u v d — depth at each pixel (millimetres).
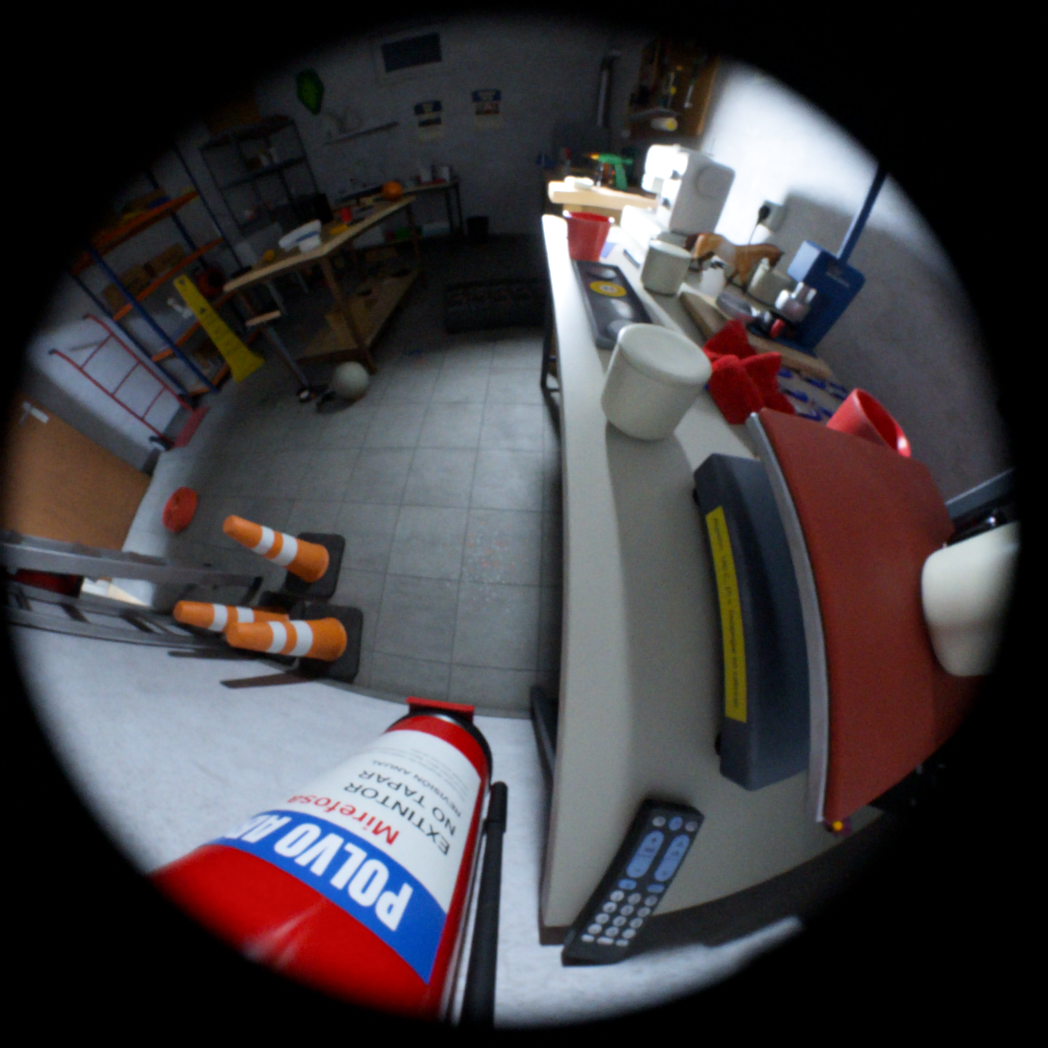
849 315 281
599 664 184
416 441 1272
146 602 927
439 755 197
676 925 84
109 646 328
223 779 193
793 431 132
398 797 123
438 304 1853
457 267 2211
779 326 289
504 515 1107
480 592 987
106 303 656
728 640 161
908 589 84
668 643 187
